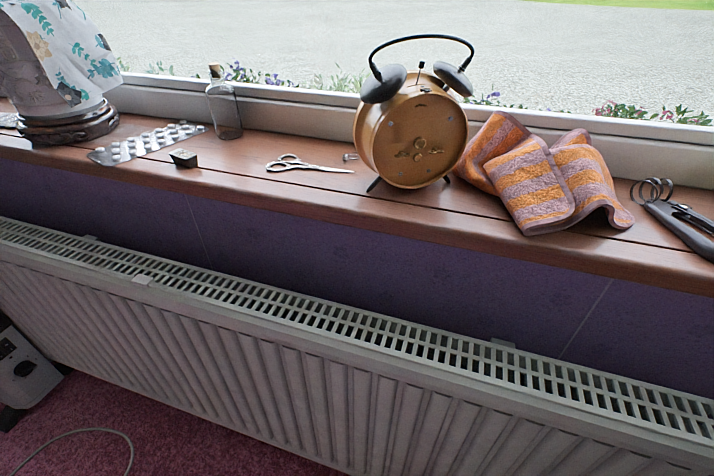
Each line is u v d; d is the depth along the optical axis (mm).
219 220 495
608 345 407
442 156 372
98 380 982
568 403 352
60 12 435
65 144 503
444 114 342
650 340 384
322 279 502
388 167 367
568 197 318
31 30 407
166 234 559
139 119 580
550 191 327
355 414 512
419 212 360
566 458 411
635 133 387
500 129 383
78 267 521
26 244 560
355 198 382
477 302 432
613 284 356
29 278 598
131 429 878
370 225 367
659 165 392
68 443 853
